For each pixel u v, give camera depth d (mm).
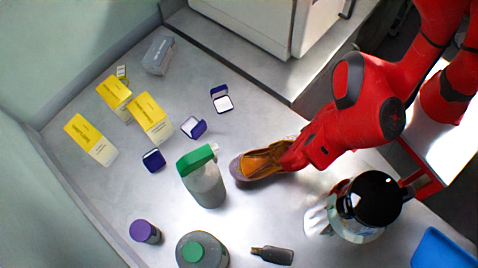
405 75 509
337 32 1005
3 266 251
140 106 770
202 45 998
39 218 418
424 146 771
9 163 484
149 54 911
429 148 767
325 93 1269
